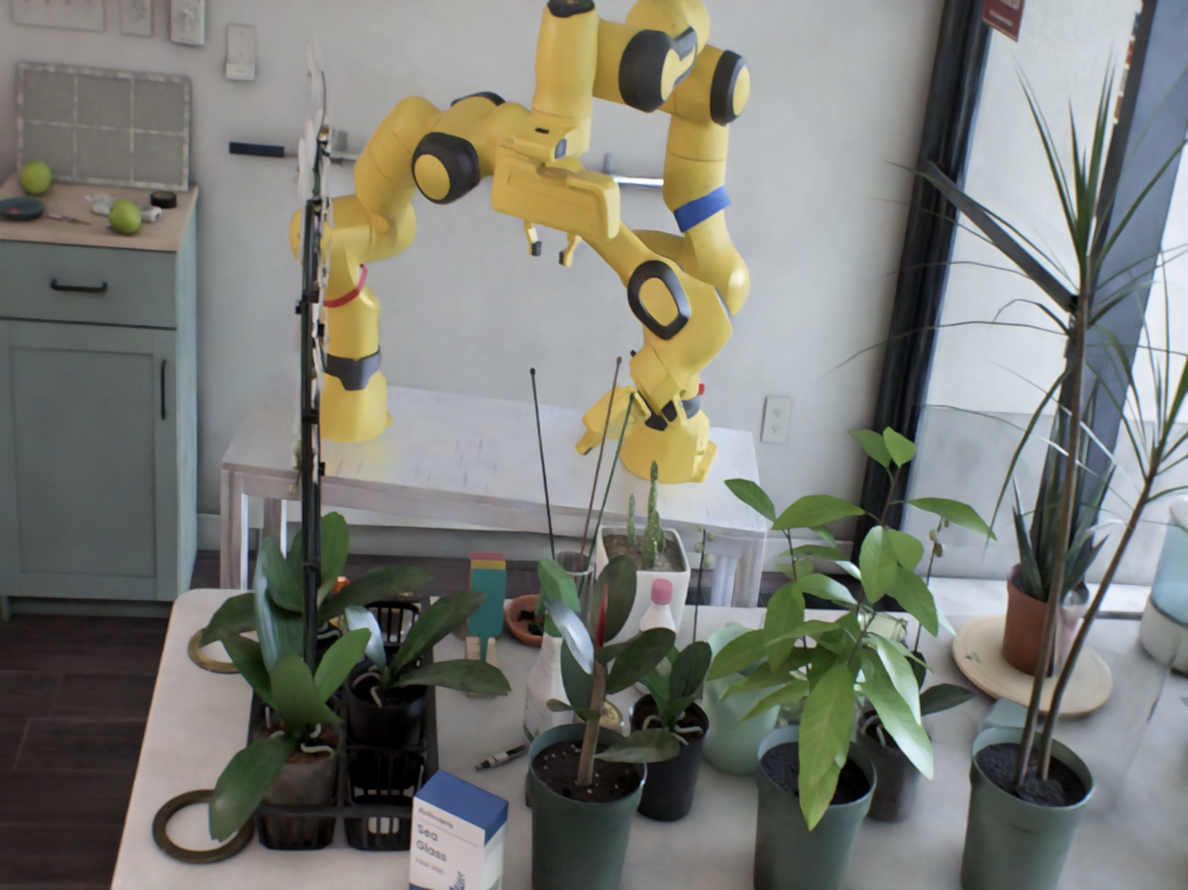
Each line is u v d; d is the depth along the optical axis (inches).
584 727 73.98
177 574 141.40
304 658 71.07
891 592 70.47
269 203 145.28
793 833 71.57
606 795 70.88
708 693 82.51
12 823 118.63
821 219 153.45
